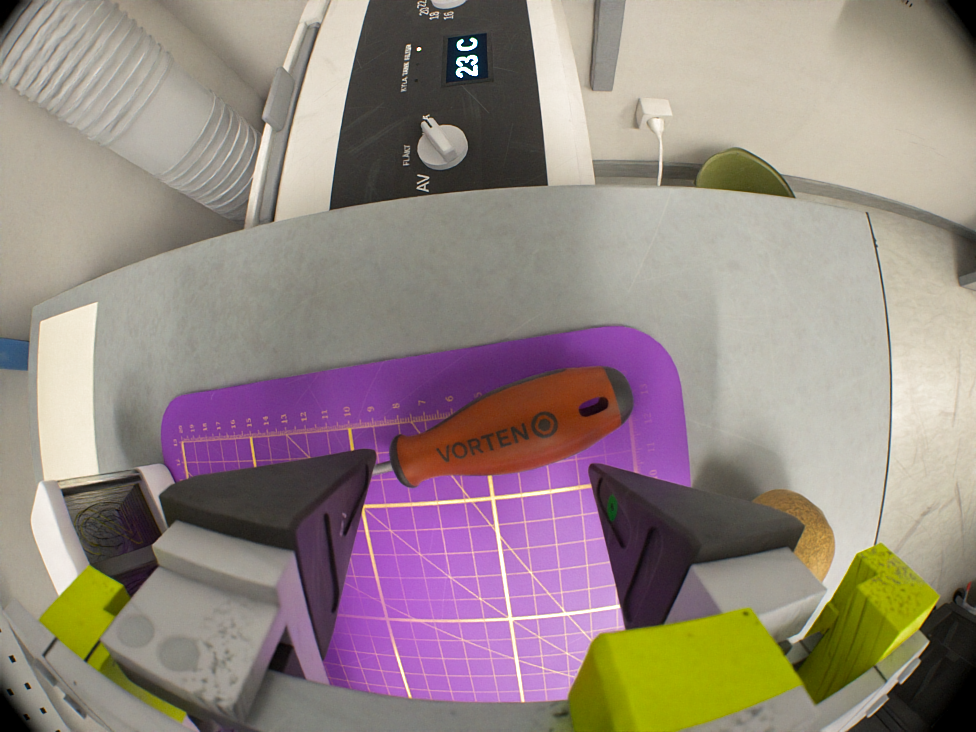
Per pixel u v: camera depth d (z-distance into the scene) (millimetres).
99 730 147
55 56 120
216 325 166
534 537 136
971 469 700
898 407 835
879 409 117
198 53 426
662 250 138
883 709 369
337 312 156
